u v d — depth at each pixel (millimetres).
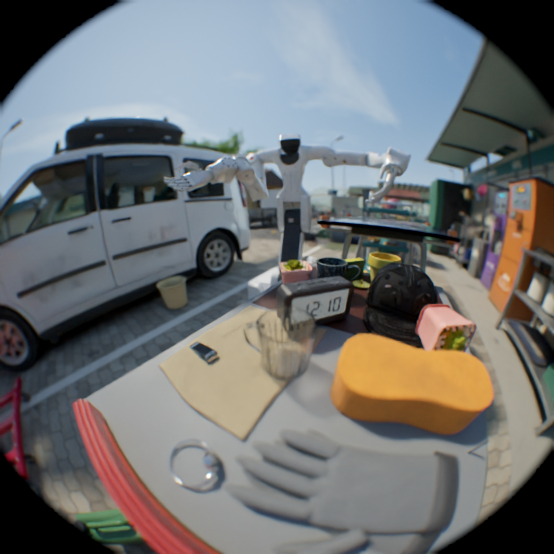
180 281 1693
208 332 350
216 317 1455
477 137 1125
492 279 1422
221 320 396
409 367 171
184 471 106
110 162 1021
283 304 319
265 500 74
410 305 316
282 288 334
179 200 1587
